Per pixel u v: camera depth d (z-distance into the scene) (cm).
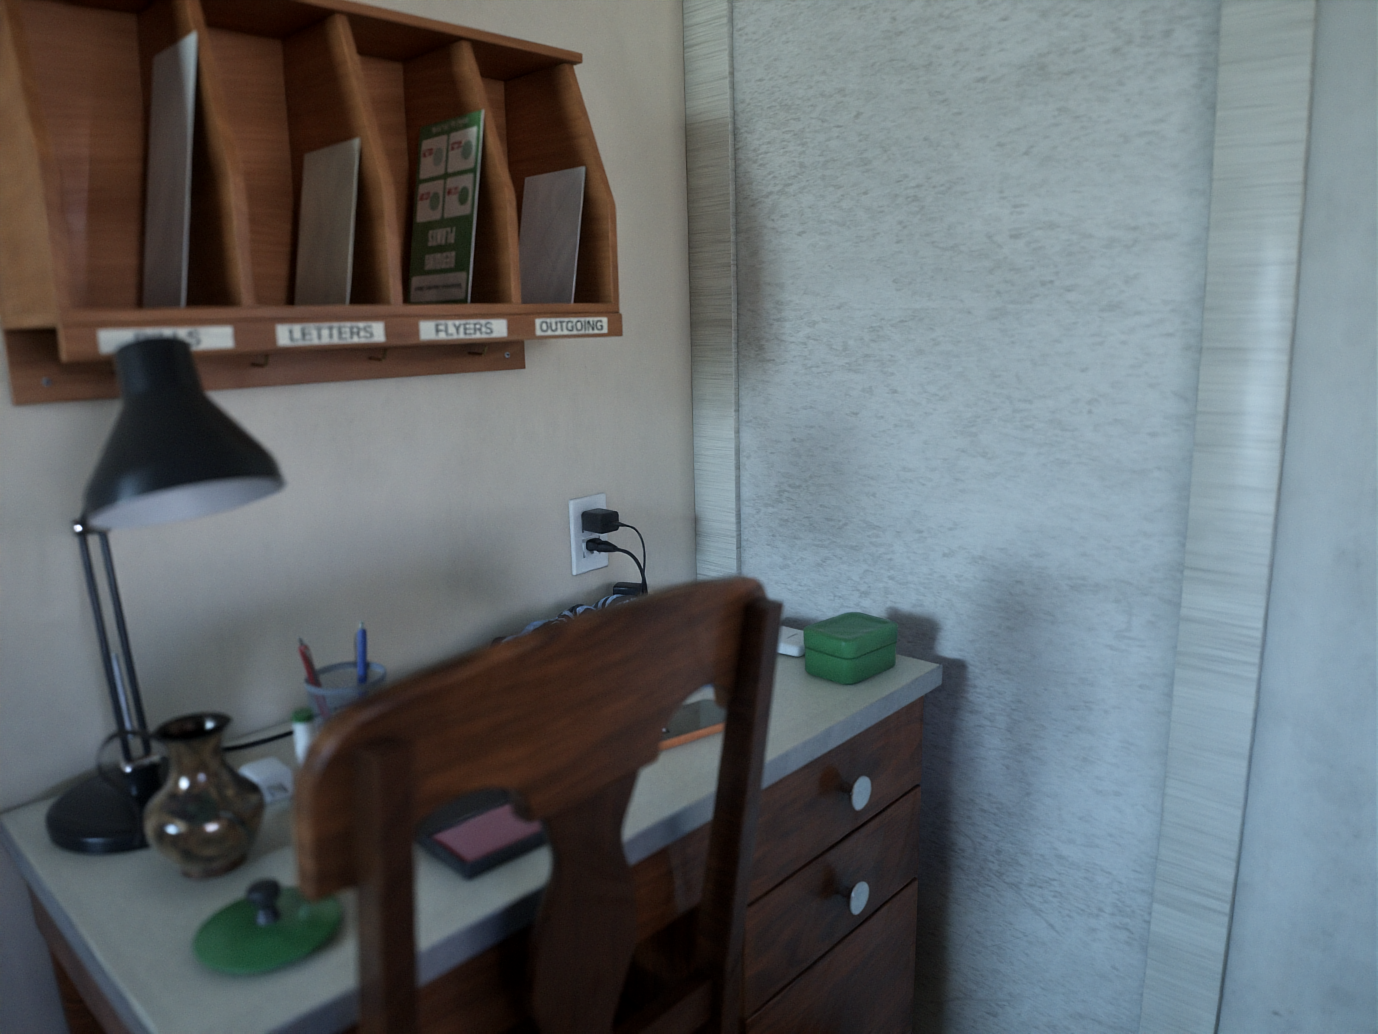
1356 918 104.4
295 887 76.5
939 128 122.1
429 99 109.3
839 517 142.8
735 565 156.9
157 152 87.8
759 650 80.7
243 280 83.4
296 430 109.0
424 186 110.4
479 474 128.4
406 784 55.4
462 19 118.0
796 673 124.3
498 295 106.5
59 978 92.0
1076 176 111.7
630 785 74.8
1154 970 119.7
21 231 76.8
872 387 135.3
